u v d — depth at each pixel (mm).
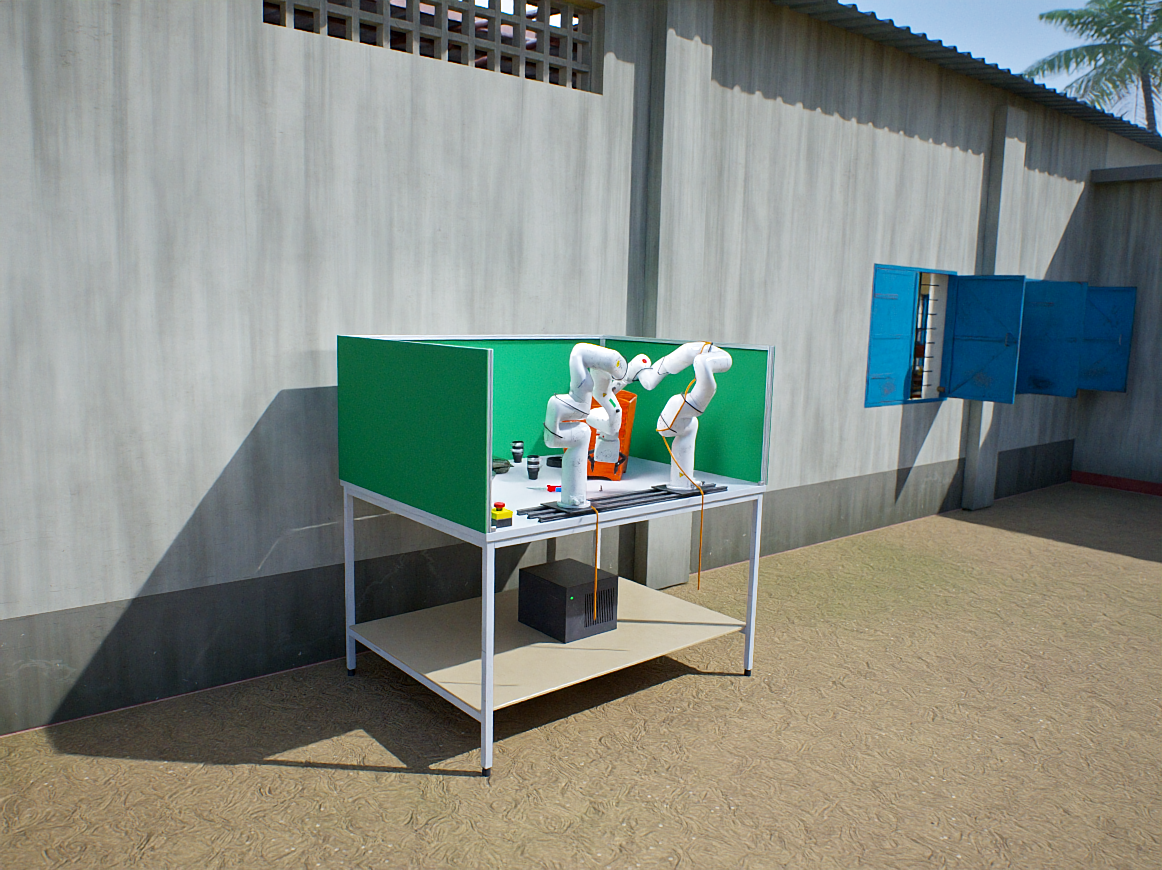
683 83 4868
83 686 3447
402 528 4260
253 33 3529
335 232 3858
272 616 3905
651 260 4968
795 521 6221
